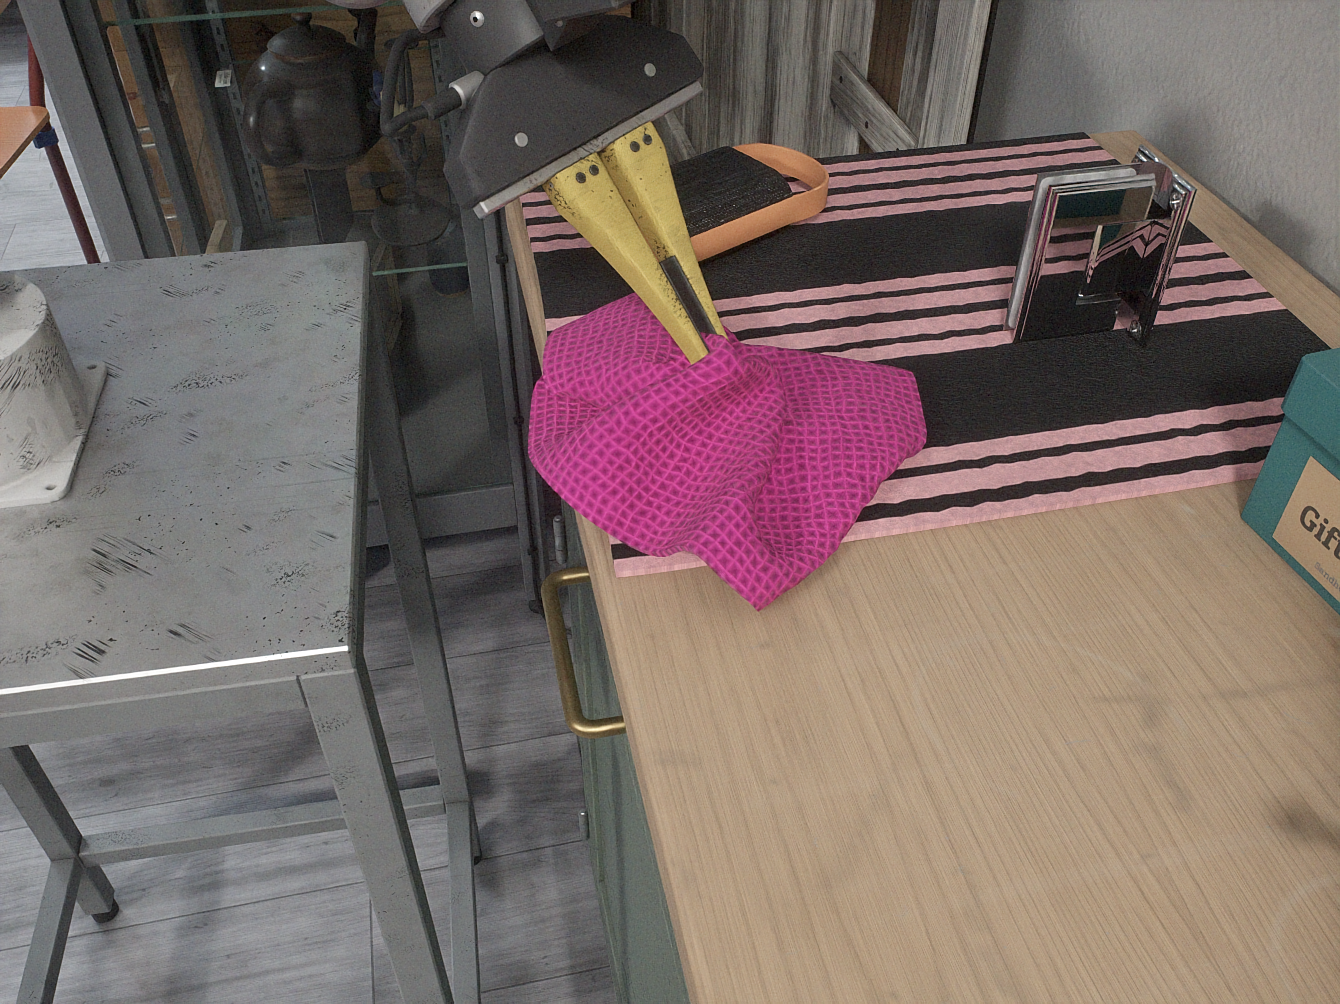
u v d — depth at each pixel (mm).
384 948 1270
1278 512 494
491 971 1250
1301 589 485
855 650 459
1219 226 718
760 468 490
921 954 365
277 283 796
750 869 387
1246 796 409
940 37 1050
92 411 682
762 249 689
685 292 512
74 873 1197
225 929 1286
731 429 516
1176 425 562
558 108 475
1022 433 558
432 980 766
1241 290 655
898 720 434
